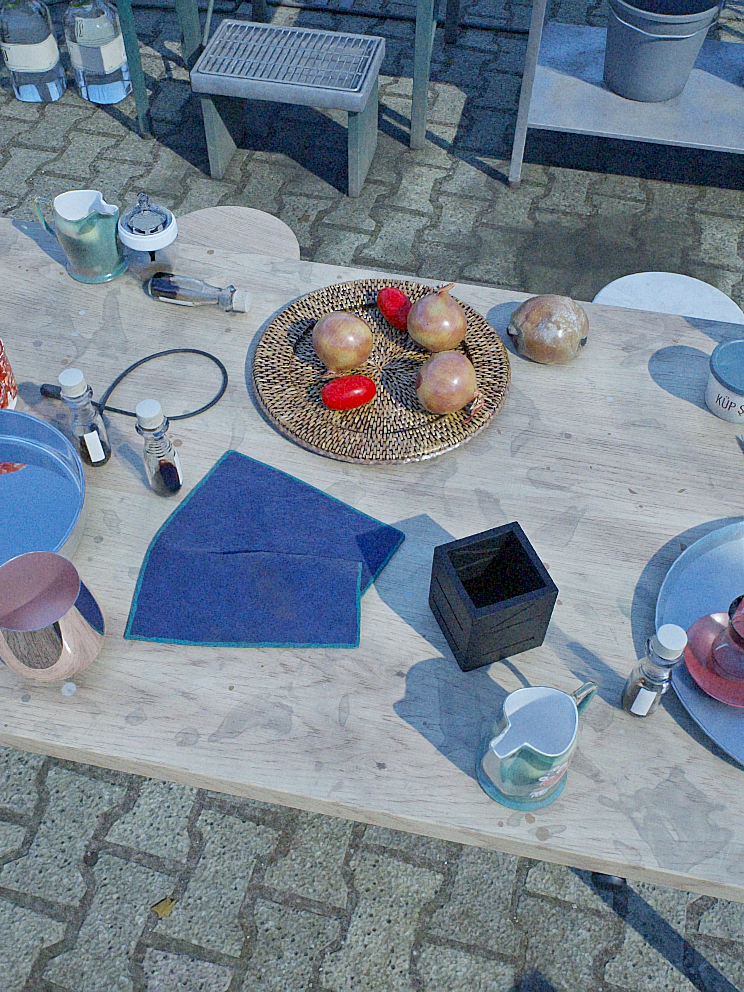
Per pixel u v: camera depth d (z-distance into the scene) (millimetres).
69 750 944
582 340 1255
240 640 1002
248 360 1254
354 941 1555
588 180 2798
